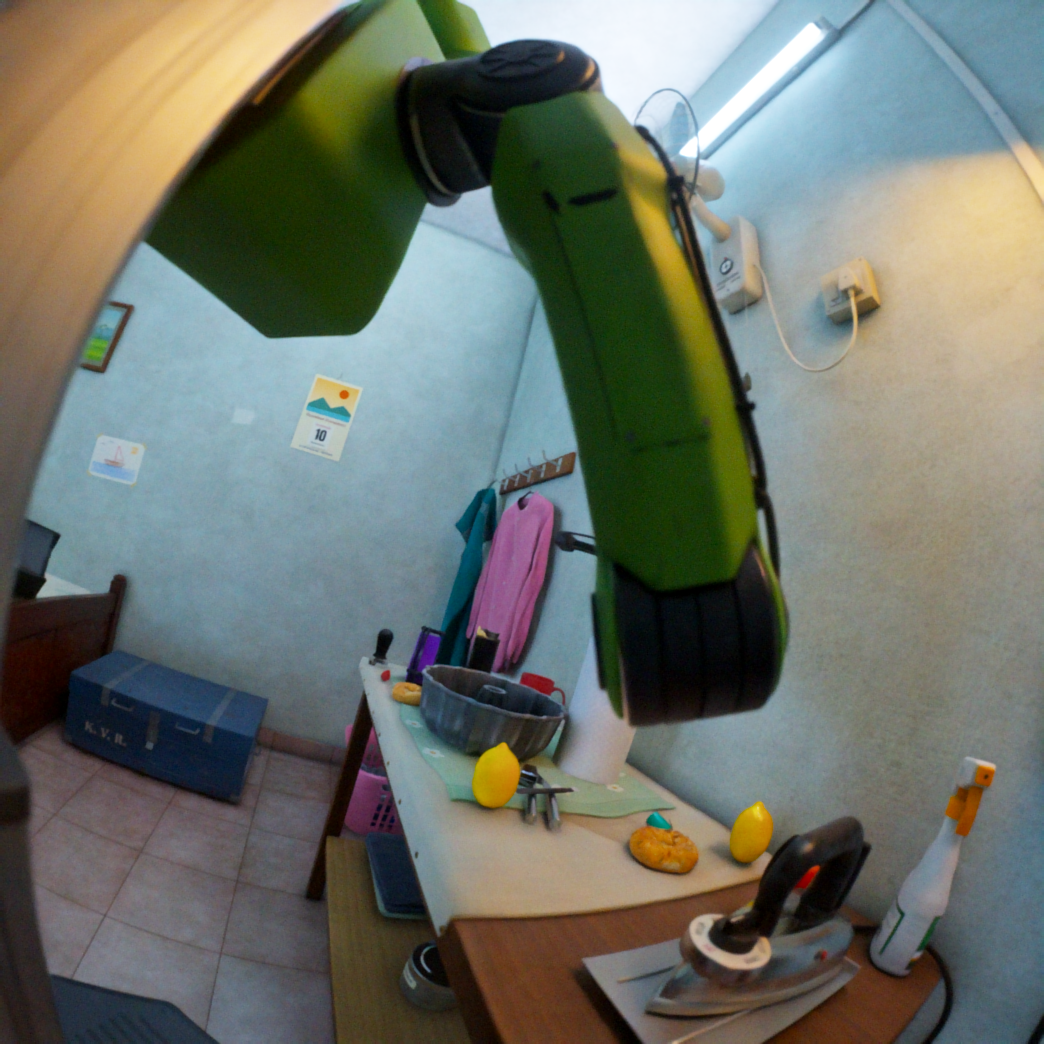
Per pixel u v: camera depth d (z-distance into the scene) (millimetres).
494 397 2307
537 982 213
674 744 692
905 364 378
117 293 1953
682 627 164
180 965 646
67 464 1890
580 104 161
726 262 755
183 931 759
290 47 110
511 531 1684
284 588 2080
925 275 315
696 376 160
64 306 89
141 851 987
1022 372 183
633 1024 153
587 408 193
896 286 376
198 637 1993
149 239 222
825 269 531
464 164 259
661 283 162
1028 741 134
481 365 2302
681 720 177
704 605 162
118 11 54
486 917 287
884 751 315
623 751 636
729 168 809
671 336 162
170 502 1992
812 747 427
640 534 176
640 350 168
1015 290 171
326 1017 630
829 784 375
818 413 556
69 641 1487
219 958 717
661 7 661
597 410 188
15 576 1153
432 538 2218
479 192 1936
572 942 262
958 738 219
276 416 2100
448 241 2303
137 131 83
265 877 1099
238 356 2073
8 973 67
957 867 151
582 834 450
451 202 299
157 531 1975
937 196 251
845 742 379
